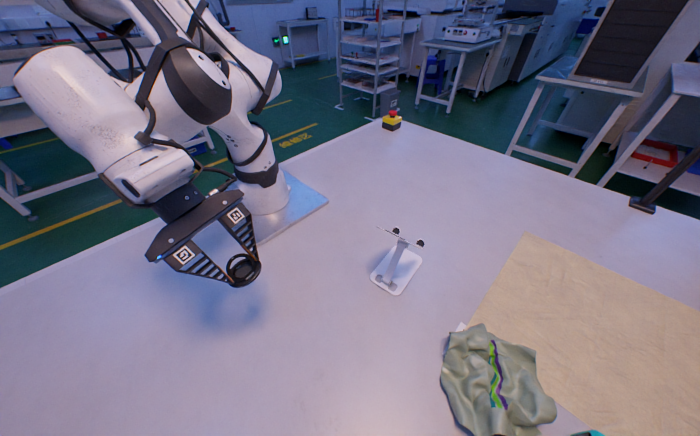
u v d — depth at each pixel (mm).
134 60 1714
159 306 550
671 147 2011
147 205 312
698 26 1849
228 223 373
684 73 1739
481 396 408
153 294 572
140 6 326
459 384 441
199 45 526
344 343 495
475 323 524
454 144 1116
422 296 570
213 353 481
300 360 472
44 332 509
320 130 2880
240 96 536
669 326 520
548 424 404
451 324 523
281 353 481
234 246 677
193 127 372
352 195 843
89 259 644
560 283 594
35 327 516
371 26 3399
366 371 459
